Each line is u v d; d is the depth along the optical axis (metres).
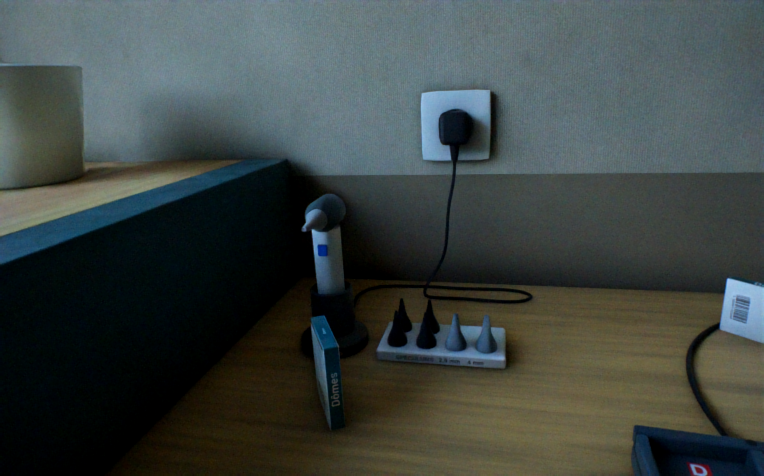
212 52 0.630
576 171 0.579
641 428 0.316
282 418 0.389
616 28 0.528
